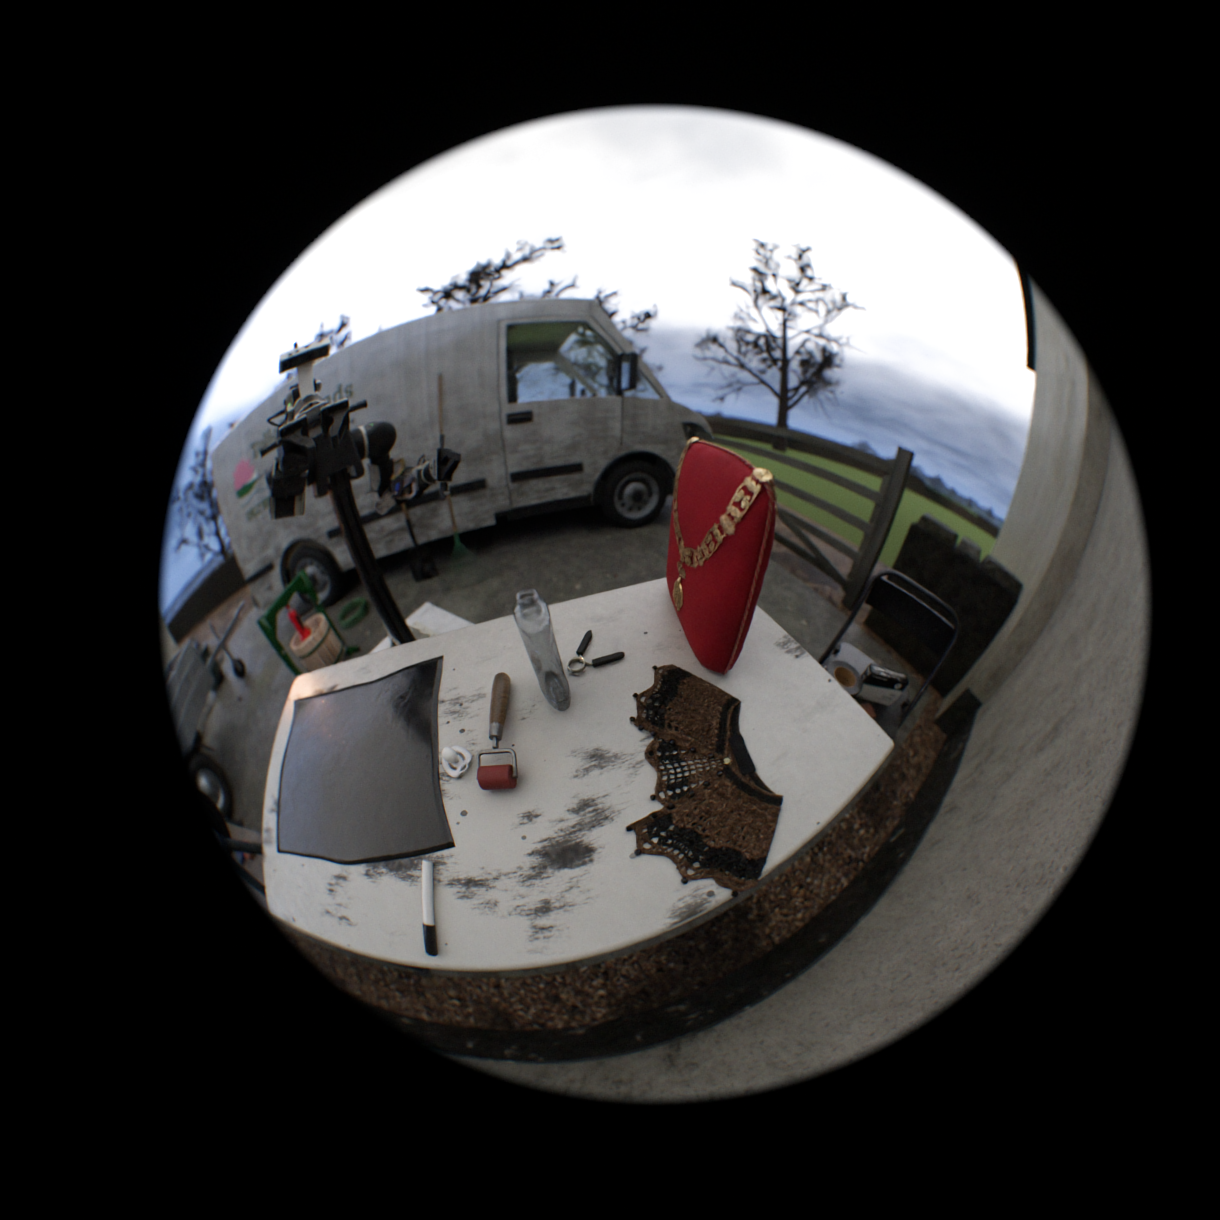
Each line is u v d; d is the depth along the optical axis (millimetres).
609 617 573
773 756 351
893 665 1429
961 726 845
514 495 1997
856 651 910
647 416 2082
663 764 342
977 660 944
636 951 438
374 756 265
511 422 1650
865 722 383
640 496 2511
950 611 600
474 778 292
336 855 111
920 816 569
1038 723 241
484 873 195
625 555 2295
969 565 945
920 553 1243
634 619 572
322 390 632
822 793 298
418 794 248
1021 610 574
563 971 341
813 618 1778
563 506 2255
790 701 427
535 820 266
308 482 286
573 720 388
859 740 358
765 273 7111
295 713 240
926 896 203
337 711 295
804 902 536
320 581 1360
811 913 493
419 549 1783
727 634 401
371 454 444
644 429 2145
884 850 576
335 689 328
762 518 300
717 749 357
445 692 392
